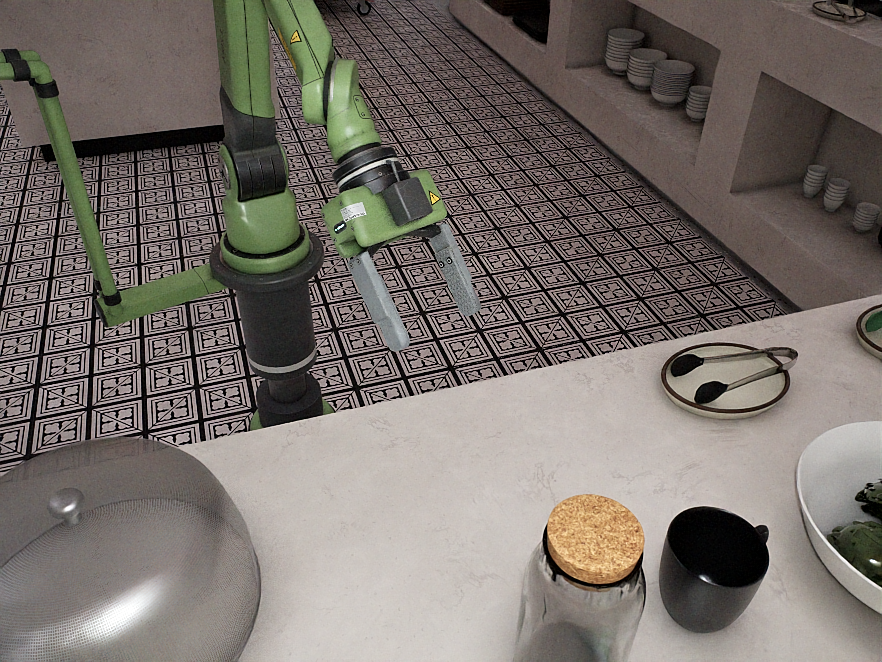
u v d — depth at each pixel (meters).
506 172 3.473
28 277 2.756
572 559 0.538
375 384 2.325
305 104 0.690
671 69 3.485
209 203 3.208
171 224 3.067
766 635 0.711
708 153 2.900
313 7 0.710
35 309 2.604
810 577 0.761
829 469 0.798
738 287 2.762
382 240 0.684
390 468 0.867
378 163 0.688
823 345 1.055
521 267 2.849
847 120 2.698
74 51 3.231
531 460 0.880
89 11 3.162
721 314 2.630
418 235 0.742
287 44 0.715
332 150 0.703
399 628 0.712
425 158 3.578
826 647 0.702
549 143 3.728
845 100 2.246
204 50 3.393
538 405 0.952
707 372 0.996
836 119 2.744
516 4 4.576
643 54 3.656
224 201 1.085
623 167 3.528
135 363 2.387
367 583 0.749
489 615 0.723
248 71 0.921
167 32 3.303
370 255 0.684
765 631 0.714
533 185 3.375
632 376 0.998
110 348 2.444
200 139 3.665
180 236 2.994
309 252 1.148
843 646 0.703
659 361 1.023
